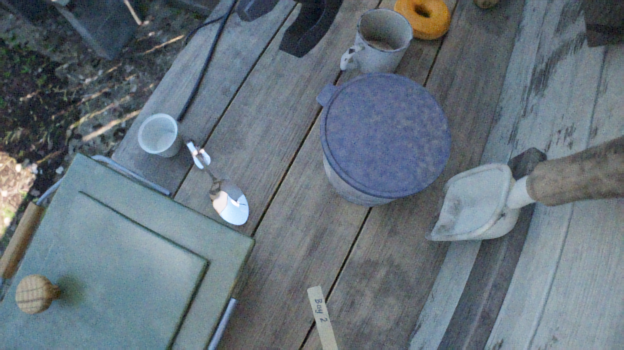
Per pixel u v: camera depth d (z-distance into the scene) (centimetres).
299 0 39.2
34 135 138.2
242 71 52.5
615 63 24.7
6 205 131.9
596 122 24.1
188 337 24.8
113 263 25.4
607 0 22.3
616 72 24.1
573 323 18.0
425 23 50.6
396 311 44.0
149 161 49.1
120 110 141.1
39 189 133.1
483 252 31.0
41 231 26.7
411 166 36.4
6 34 153.0
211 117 50.7
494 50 53.8
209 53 52.5
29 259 26.1
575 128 26.9
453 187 37.7
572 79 30.4
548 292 22.0
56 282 25.0
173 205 27.2
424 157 36.6
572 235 21.8
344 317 44.0
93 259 25.5
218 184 47.3
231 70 52.6
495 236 28.0
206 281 25.8
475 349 25.7
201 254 26.3
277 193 48.0
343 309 44.2
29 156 136.3
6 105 142.4
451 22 55.1
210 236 26.7
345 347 43.0
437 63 52.9
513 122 42.2
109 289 24.9
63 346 23.8
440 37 54.2
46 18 151.5
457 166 48.8
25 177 134.7
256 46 53.6
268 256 45.9
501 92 52.0
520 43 51.1
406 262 45.6
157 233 26.3
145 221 26.9
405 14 51.2
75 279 25.1
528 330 21.7
